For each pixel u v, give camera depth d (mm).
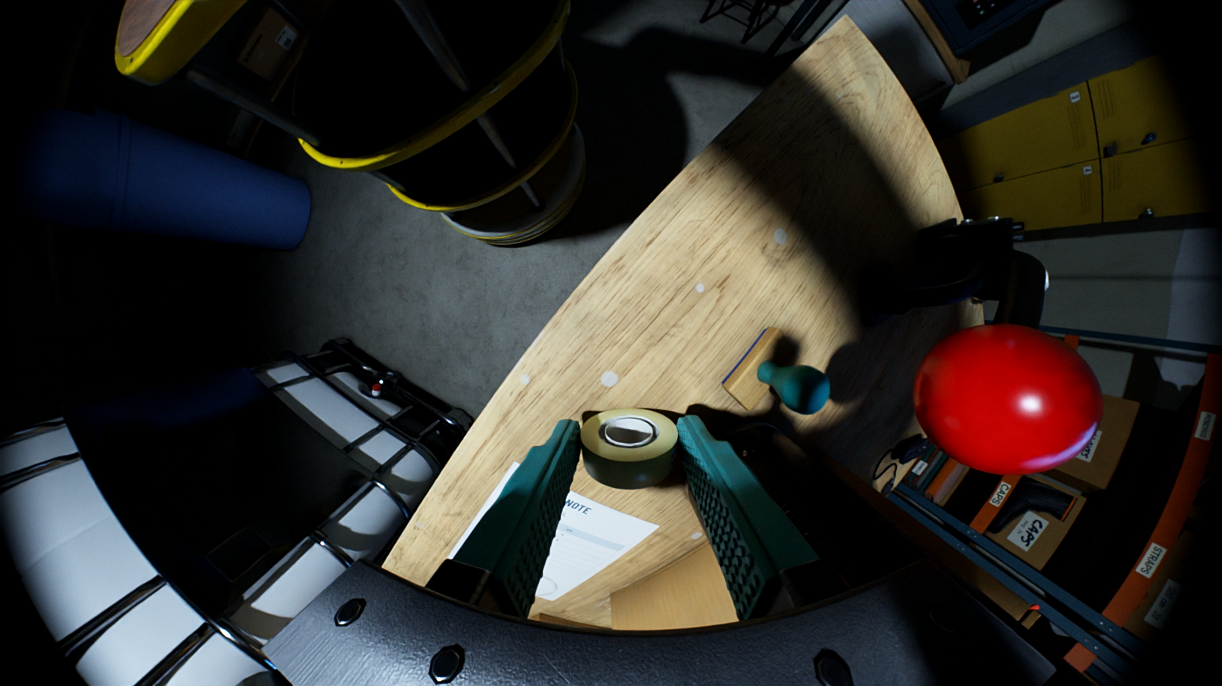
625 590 194
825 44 100
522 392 148
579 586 195
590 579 193
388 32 161
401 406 873
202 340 730
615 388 150
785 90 113
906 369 167
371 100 188
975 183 394
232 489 183
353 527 340
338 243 800
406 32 166
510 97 390
